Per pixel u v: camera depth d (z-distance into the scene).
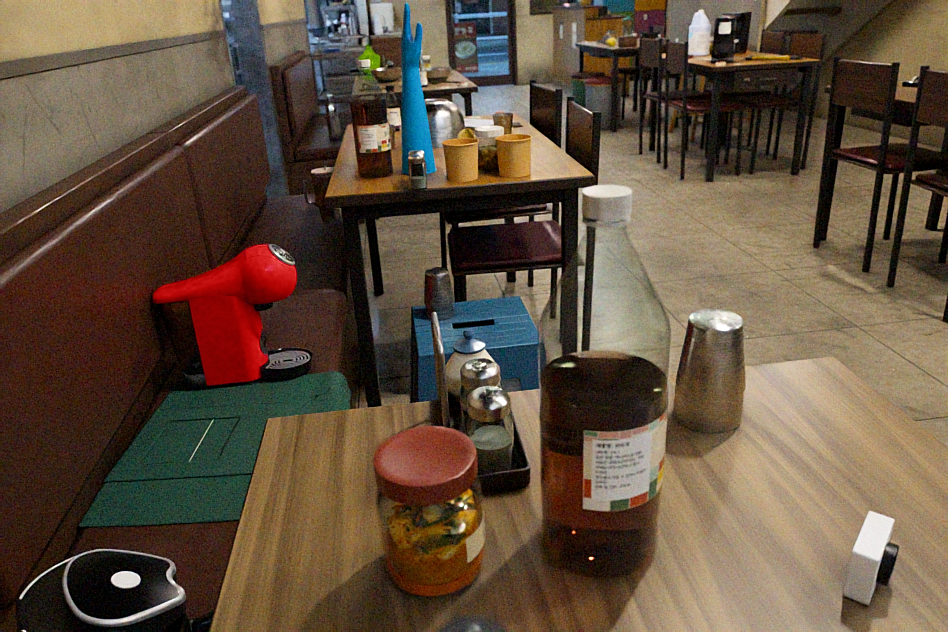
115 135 1.523
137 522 1.071
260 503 0.673
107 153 1.470
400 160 2.141
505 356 1.510
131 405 1.241
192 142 1.797
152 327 1.378
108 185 1.325
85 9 1.436
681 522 0.618
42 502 0.913
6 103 1.093
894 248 2.802
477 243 2.191
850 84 2.936
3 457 0.838
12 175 1.091
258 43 3.597
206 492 1.131
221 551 1.005
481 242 2.198
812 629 0.508
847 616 0.516
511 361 1.515
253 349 1.436
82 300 1.088
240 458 1.210
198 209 1.812
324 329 1.690
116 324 1.208
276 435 0.781
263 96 3.702
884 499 0.631
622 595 0.547
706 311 0.742
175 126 1.794
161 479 1.168
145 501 1.118
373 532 0.628
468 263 2.041
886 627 0.505
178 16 2.112
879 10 5.610
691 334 0.723
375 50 8.748
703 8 6.648
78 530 1.075
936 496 0.630
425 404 0.825
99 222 1.180
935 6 5.061
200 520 1.068
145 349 1.329
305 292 1.933
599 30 8.216
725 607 0.530
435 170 1.969
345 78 5.371
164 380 1.504
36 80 1.196
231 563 0.601
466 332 0.787
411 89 1.866
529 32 10.105
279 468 0.724
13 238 0.977
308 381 1.454
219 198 2.011
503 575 0.573
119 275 1.242
